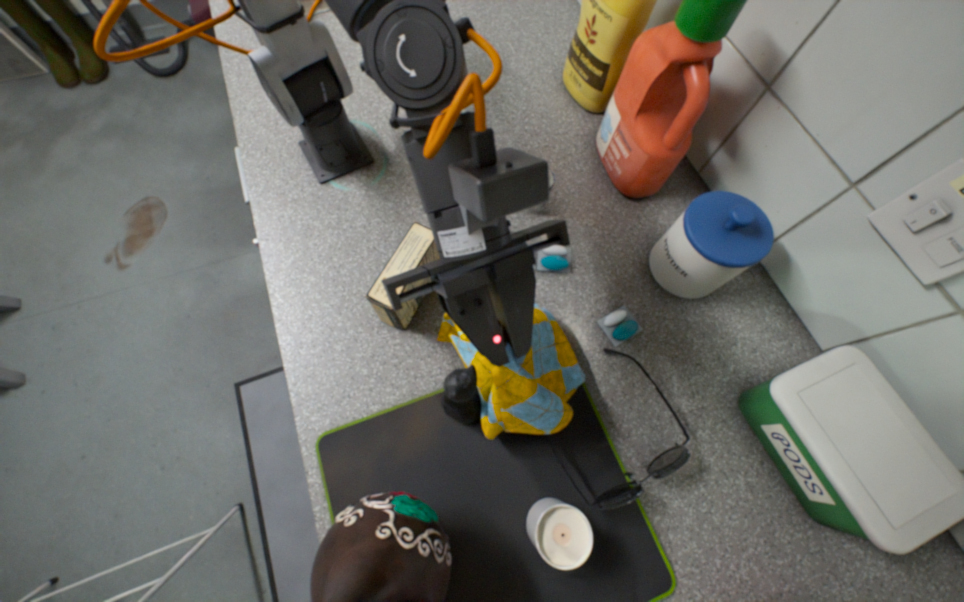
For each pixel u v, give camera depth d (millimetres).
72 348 1405
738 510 440
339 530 314
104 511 1224
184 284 1502
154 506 1232
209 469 1273
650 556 418
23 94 1826
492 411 388
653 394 484
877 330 437
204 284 1504
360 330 505
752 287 539
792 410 393
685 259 469
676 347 506
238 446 1300
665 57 434
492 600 401
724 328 517
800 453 407
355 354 494
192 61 1925
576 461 451
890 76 357
